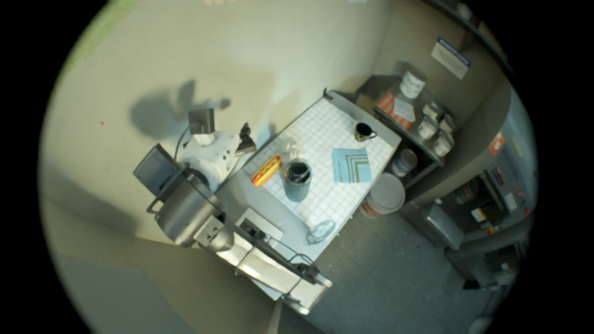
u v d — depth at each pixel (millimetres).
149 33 189
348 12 549
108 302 117
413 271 1361
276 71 554
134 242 439
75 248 156
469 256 1014
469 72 670
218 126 529
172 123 386
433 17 582
